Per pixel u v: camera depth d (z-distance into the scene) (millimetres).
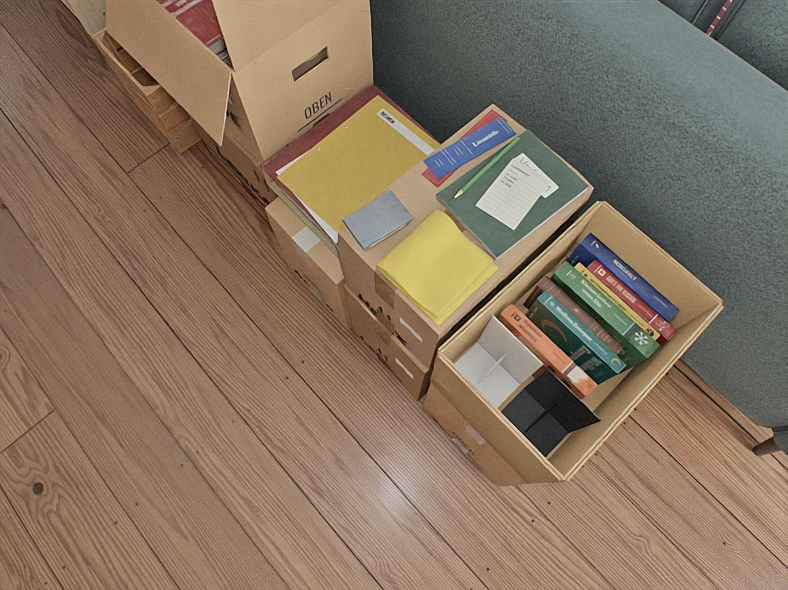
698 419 1346
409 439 1331
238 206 1565
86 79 1738
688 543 1242
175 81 1028
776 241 810
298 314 1447
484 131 957
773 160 745
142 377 1385
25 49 1788
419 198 911
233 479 1296
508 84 1052
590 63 865
